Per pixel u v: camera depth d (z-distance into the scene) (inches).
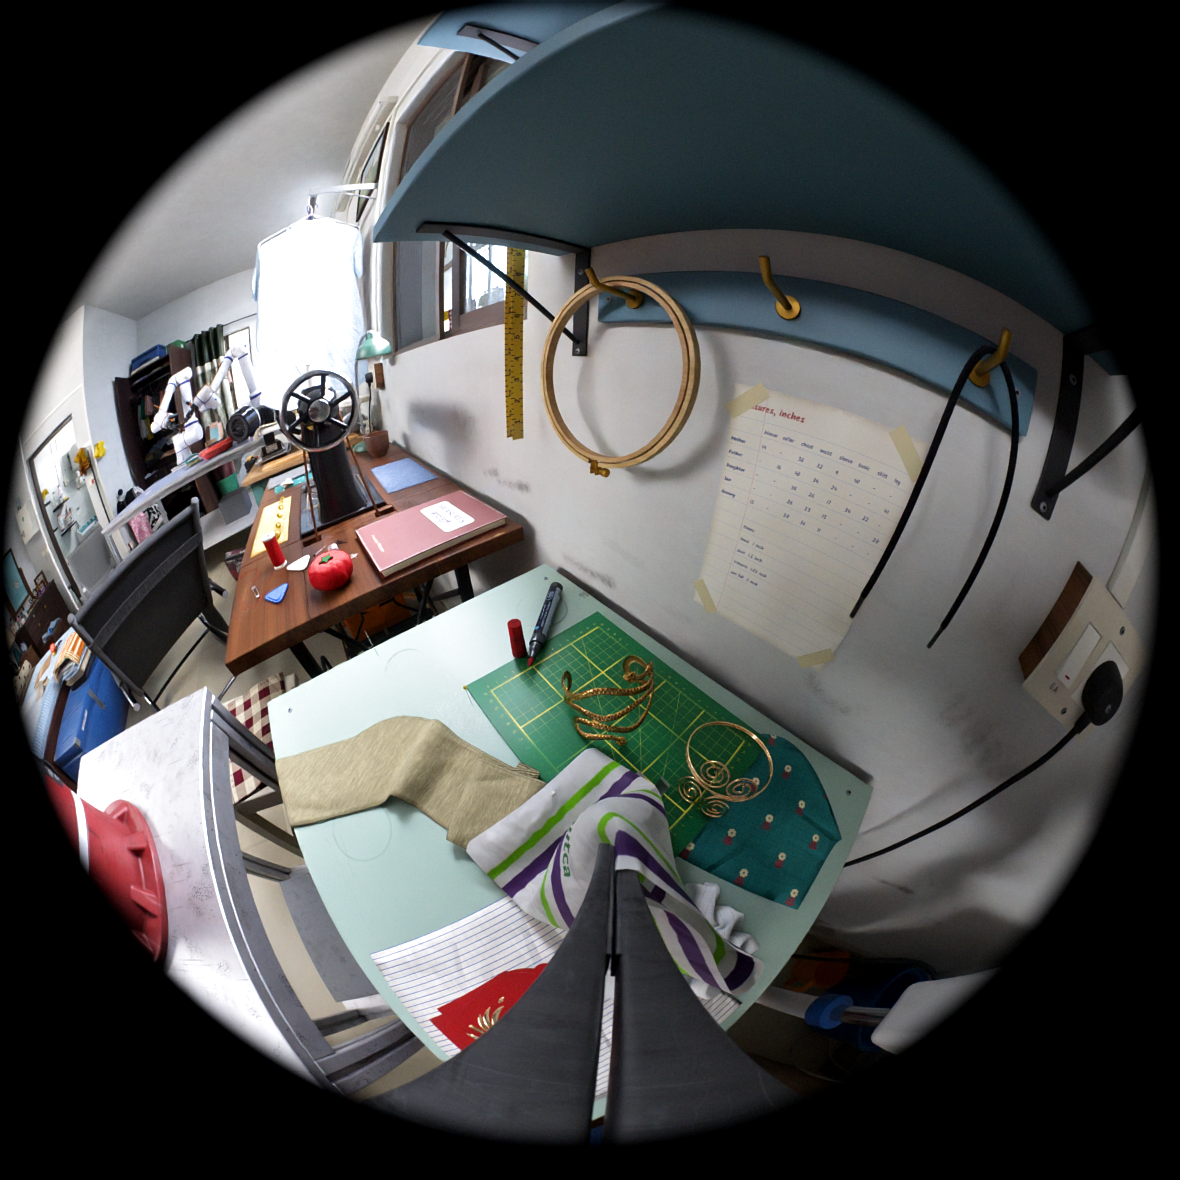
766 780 8.86
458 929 4.95
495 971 4.01
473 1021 2.39
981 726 4.43
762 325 6.33
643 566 14.35
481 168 3.09
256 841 17.65
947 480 4.61
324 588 12.89
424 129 11.79
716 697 11.89
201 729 6.39
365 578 14.59
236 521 65.89
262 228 33.48
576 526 16.76
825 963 10.03
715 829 7.70
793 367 6.70
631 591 15.59
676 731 10.64
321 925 9.78
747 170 2.48
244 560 15.40
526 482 18.59
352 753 8.86
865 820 8.69
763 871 6.26
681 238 6.61
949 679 5.54
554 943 4.95
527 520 20.15
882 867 7.75
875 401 5.43
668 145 2.29
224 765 6.82
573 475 15.36
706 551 11.54
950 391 3.48
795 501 8.34
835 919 10.69
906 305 3.26
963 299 2.04
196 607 27.35
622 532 14.49
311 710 9.92
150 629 16.63
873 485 6.35
